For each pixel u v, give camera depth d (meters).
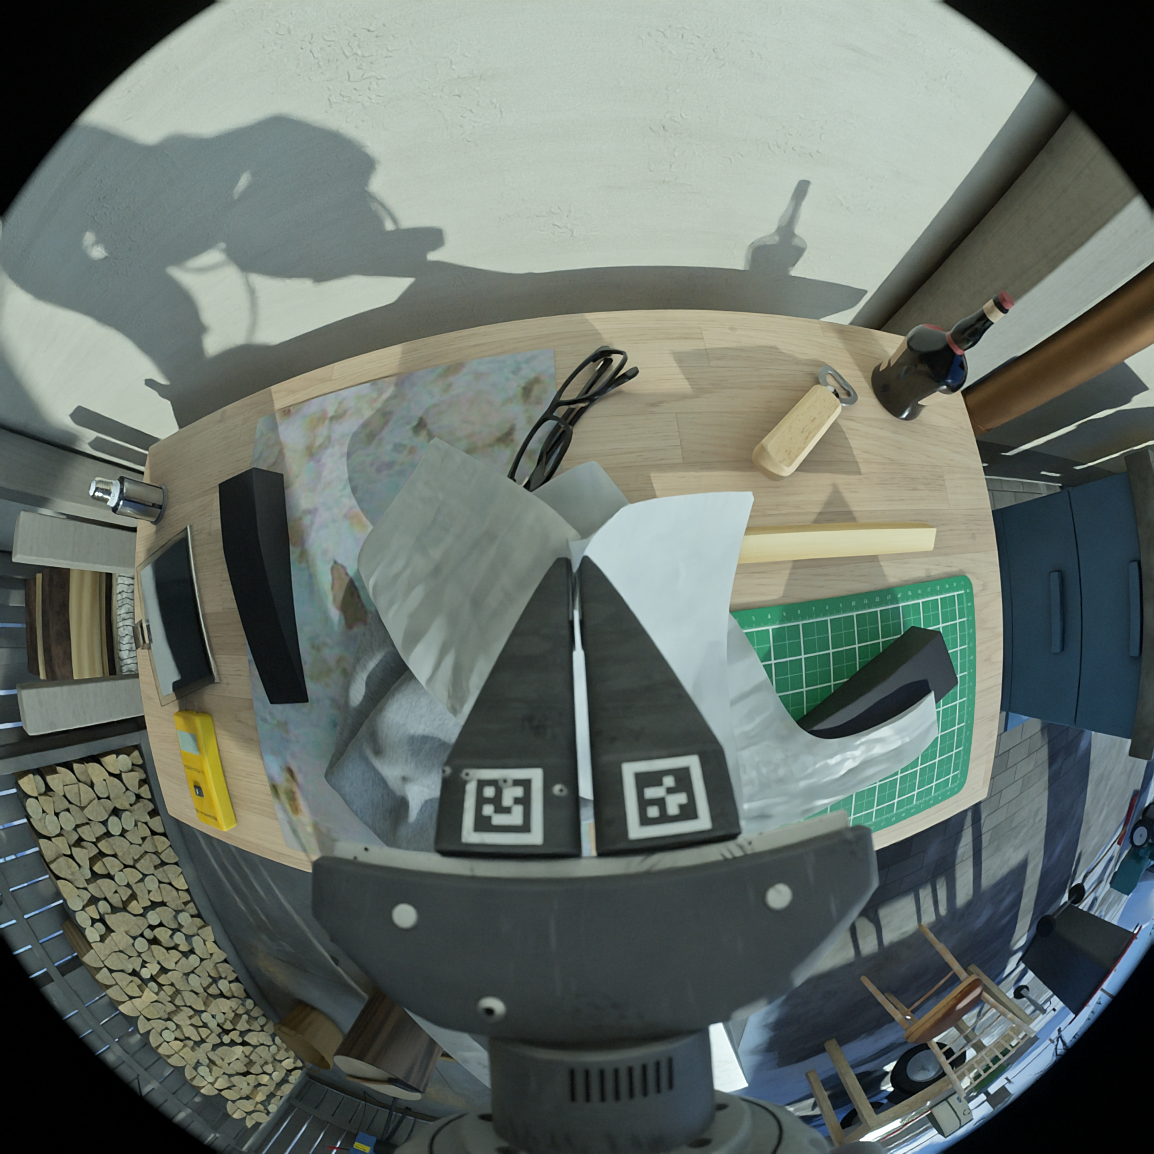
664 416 0.290
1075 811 0.854
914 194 0.172
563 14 0.073
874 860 0.063
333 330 0.377
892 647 0.254
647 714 0.099
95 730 0.879
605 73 0.127
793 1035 0.901
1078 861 0.777
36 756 0.421
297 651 0.285
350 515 0.295
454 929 0.060
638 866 0.077
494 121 0.165
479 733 0.097
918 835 0.976
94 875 0.481
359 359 0.308
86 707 0.244
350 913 0.060
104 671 0.503
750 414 0.287
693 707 0.100
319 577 0.293
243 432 0.312
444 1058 0.944
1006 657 0.634
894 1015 0.604
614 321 0.298
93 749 0.757
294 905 1.070
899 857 0.974
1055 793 0.900
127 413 0.345
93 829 0.593
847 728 0.236
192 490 0.312
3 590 0.378
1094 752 0.877
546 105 0.155
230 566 0.261
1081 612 0.398
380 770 0.252
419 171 0.200
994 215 0.131
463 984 0.051
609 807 0.082
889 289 0.321
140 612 0.308
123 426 0.367
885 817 0.254
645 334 0.296
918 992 0.852
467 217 0.263
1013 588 0.616
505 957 0.056
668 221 0.282
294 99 0.088
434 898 0.064
